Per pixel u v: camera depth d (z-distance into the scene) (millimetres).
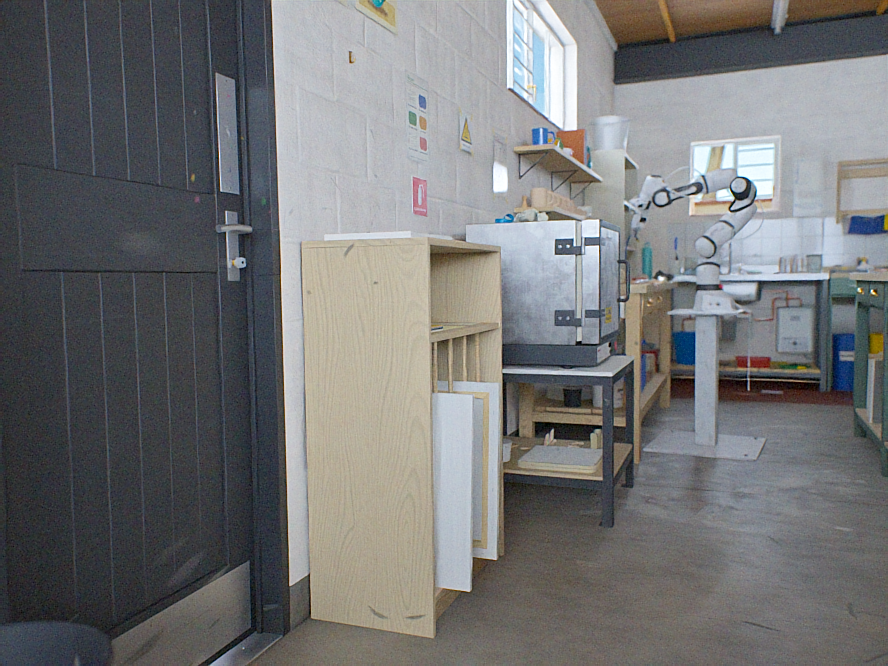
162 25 1637
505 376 2857
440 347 2513
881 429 3445
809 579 2279
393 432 1926
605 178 5490
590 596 2167
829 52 6174
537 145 3771
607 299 2942
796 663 1792
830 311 5879
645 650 1854
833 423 4644
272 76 1872
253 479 1933
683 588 2217
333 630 1980
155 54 1617
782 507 2979
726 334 6396
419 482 1910
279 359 1912
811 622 2000
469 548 1960
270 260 1884
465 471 1966
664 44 6605
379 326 1919
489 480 2185
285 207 1935
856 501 3053
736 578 2288
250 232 1821
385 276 1903
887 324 3365
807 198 6390
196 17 1737
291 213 1959
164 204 1634
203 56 1759
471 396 1961
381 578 1968
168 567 1671
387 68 2481
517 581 2278
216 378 1812
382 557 1962
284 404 1936
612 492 2750
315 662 1817
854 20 6099
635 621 2009
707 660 1806
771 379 6593
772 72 6426
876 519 2829
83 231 1436
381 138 2442
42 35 1362
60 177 1388
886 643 1889
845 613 2052
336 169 2171
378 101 2419
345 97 2217
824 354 5885
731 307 3924
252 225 1895
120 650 1536
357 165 2291
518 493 3207
